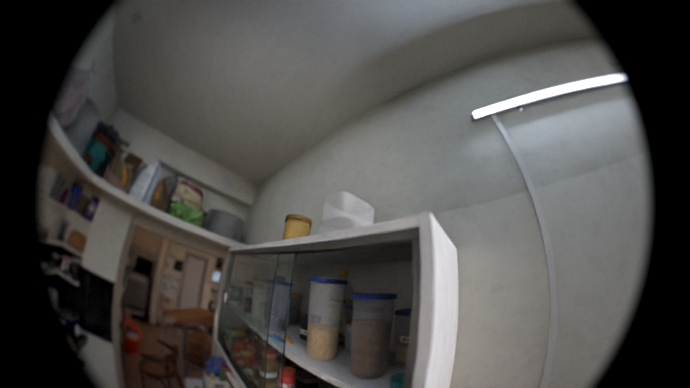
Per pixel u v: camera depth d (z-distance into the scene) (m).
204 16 0.392
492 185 0.432
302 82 0.896
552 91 0.270
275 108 1.075
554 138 0.290
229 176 1.789
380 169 0.788
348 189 0.881
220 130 1.238
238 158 1.601
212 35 0.518
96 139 0.422
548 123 0.309
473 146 0.516
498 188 0.415
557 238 0.243
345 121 1.166
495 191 0.420
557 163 0.278
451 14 0.412
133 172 0.881
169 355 0.800
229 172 1.796
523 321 0.236
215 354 1.177
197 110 1.007
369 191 0.781
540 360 0.145
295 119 1.168
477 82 0.566
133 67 0.434
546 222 0.280
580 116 0.199
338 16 0.530
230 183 1.786
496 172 0.433
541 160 0.323
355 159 0.941
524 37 0.326
